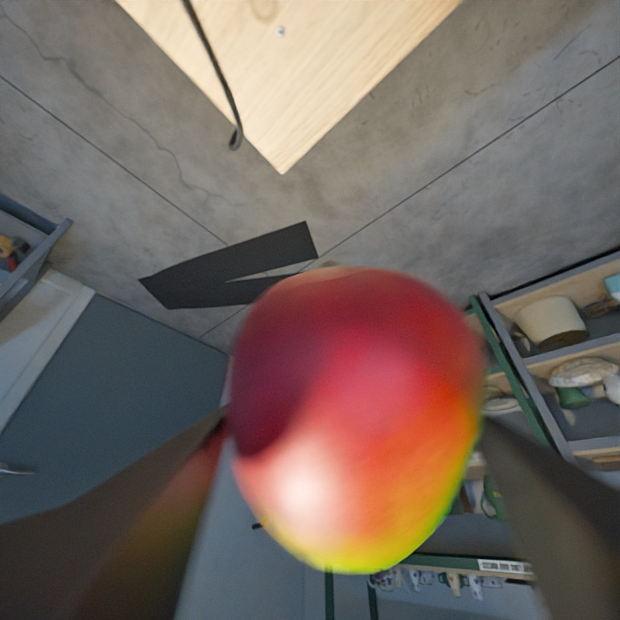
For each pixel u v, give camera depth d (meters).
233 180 1.191
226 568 1.666
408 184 1.183
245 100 0.270
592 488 0.051
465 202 1.238
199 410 1.952
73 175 1.193
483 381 0.065
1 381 1.295
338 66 0.249
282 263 1.542
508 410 1.668
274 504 0.068
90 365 1.583
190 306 1.858
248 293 1.740
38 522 0.050
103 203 1.292
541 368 1.332
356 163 1.122
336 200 1.248
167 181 1.202
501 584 1.269
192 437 0.075
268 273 1.608
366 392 0.057
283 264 1.548
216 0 0.220
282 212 1.302
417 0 0.217
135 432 1.610
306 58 0.245
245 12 0.225
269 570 1.850
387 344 0.058
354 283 0.067
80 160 1.144
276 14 0.225
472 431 0.061
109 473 1.447
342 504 0.060
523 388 1.521
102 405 1.546
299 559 2.045
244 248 1.468
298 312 0.066
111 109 1.002
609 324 1.545
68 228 1.359
